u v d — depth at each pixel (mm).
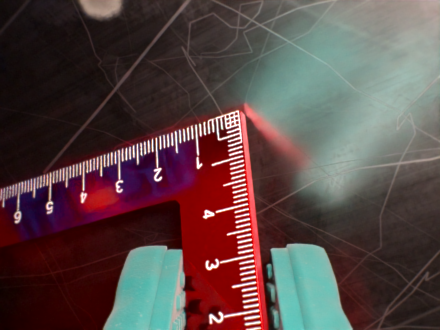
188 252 119
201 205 121
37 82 137
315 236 134
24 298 168
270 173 130
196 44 122
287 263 114
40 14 129
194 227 120
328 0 111
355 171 124
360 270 134
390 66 113
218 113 128
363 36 112
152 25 123
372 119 119
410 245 128
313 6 113
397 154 120
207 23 120
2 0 131
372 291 135
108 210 132
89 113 137
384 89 116
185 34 122
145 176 130
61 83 135
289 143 126
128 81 130
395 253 130
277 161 128
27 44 133
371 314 138
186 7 120
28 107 141
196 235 119
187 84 127
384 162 122
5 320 174
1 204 149
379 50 113
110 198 133
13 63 137
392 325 138
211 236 117
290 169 128
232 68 122
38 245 158
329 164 125
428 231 125
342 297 138
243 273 111
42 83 137
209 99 127
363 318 139
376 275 133
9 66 137
